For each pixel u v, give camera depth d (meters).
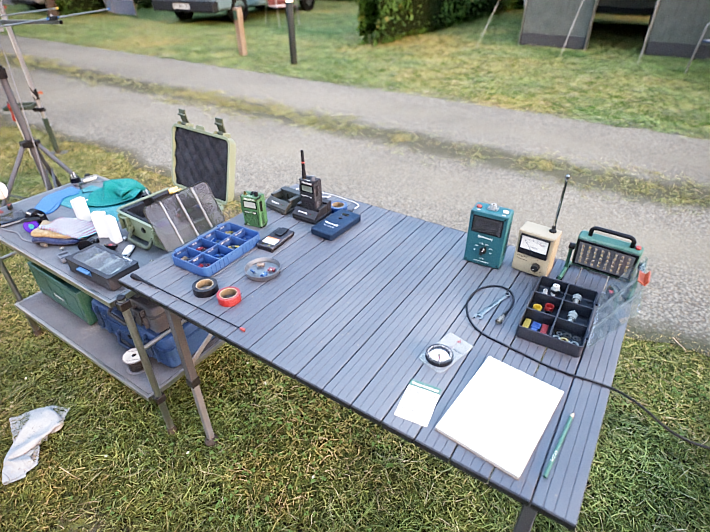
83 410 1.680
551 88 5.627
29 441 1.556
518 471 0.703
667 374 1.813
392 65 6.882
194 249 1.200
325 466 1.496
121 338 1.717
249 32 9.963
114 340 1.709
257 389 1.764
